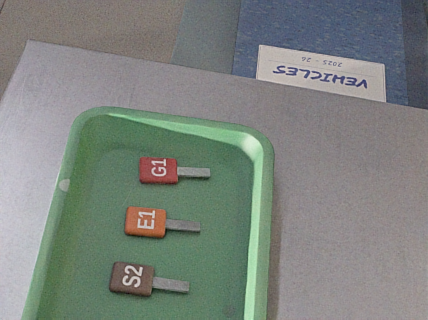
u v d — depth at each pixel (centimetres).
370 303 70.1
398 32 115.3
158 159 76.0
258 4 115.7
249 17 113.8
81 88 82.1
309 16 115.3
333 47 111.8
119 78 83.5
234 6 118.3
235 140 77.4
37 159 75.9
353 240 74.0
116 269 68.2
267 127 81.5
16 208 72.2
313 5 116.9
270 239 69.8
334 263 72.3
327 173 78.7
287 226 74.2
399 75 109.7
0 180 73.9
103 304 66.7
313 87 106.5
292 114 83.0
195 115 81.5
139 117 76.9
